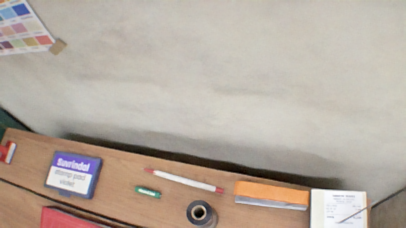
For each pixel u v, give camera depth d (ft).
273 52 0.869
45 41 0.923
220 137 1.597
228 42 0.861
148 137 1.821
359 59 0.806
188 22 0.796
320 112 1.148
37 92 1.431
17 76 1.255
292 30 0.760
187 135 1.662
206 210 1.170
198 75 1.067
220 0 0.696
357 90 0.954
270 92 1.090
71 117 1.738
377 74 0.847
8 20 0.774
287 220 1.350
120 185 1.413
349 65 0.844
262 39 0.821
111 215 1.357
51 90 1.380
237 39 0.841
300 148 1.522
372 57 0.782
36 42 0.929
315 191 1.293
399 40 0.684
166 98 1.284
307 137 1.384
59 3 0.722
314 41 0.783
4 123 1.835
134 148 2.110
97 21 0.817
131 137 1.886
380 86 0.898
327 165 1.666
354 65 0.838
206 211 1.168
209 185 1.388
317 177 1.898
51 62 1.092
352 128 1.208
